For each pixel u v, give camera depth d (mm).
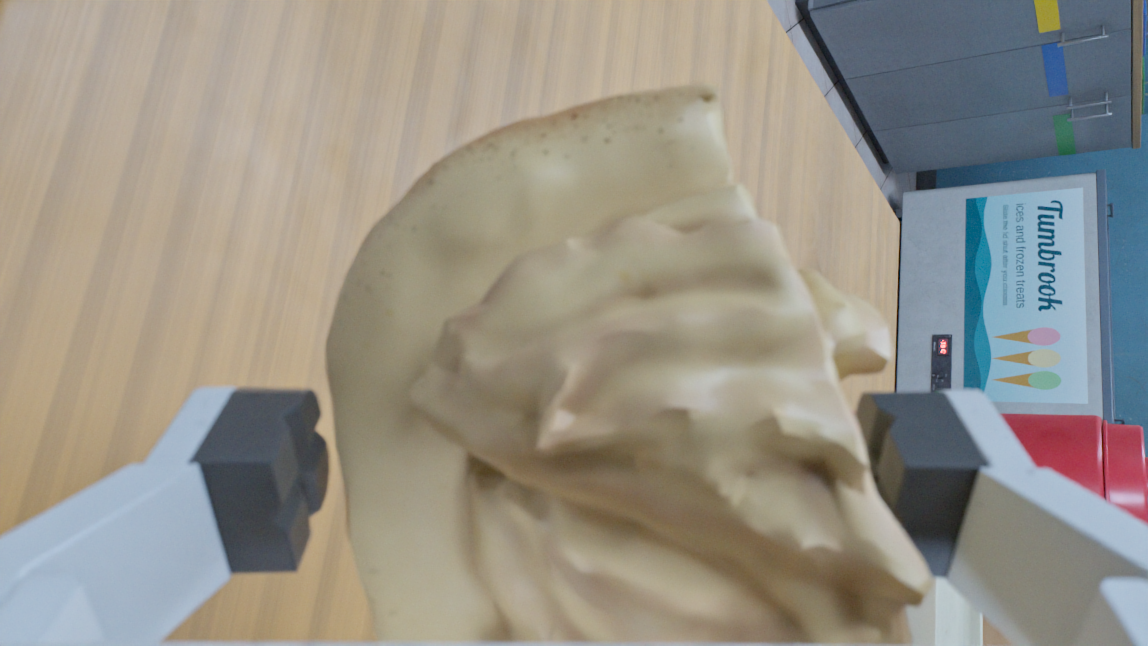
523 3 288
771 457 91
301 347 206
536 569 110
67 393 160
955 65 3053
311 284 209
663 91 112
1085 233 3495
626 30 348
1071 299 3453
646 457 92
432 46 248
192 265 182
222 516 102
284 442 102
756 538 93
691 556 101
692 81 401
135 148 172
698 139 110
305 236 208
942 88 3204
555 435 90
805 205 541
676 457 91
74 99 163
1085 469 372
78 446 161
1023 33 2835
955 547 103
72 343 161
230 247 190
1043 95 3169
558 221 110
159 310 176
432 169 115
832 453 89
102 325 166
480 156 112
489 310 96
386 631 119
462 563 117
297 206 206
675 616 106
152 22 176
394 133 234
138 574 94
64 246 160
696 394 89
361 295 113
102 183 167
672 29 385
